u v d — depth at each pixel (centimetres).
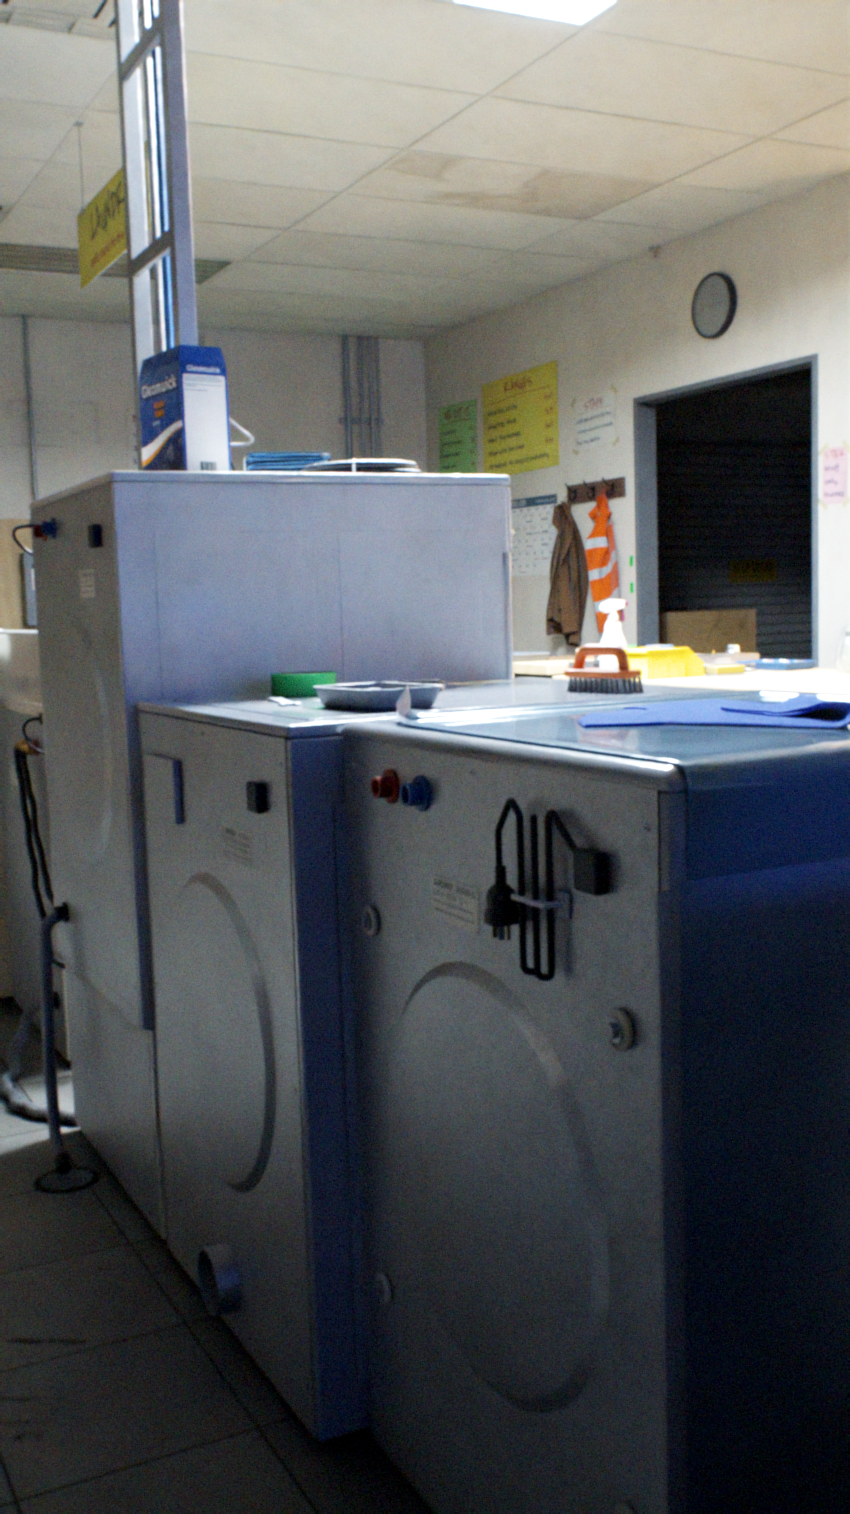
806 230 610.6
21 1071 353.7
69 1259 249.6
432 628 264.6
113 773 250.3
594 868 128.0
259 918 193.1
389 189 589.9
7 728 389.6
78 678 264.3
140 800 242.6
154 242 320.9
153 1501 180.8
